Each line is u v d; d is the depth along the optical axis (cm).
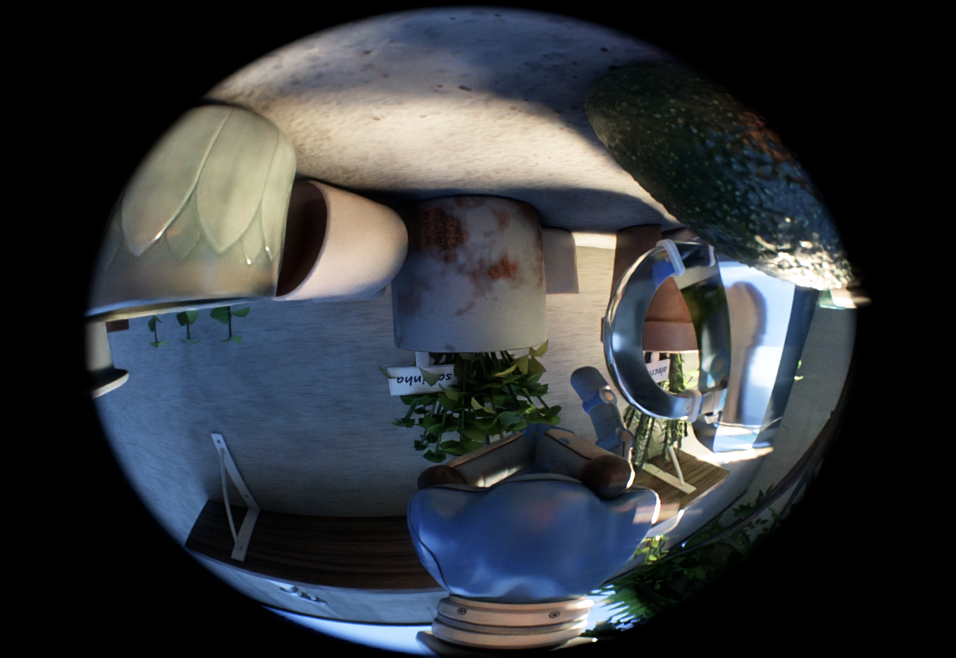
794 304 7.8
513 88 7.1
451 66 5.6
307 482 36.6
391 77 6.0
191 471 30.2
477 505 8.5
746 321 10.2
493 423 20.4
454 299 21.1
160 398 28.5
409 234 21.8
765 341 9.6
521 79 6.4
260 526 29.3
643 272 12.1
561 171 15.6
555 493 7.5
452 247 20.7
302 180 13.4
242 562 17.8
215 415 32.1
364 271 17.0
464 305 21.1
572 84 6.4
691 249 11.8
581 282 43.8
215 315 21.0
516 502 7.6
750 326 10.1
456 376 24.2
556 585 5.6
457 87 7.1
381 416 38.7
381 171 14.9
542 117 9.3
